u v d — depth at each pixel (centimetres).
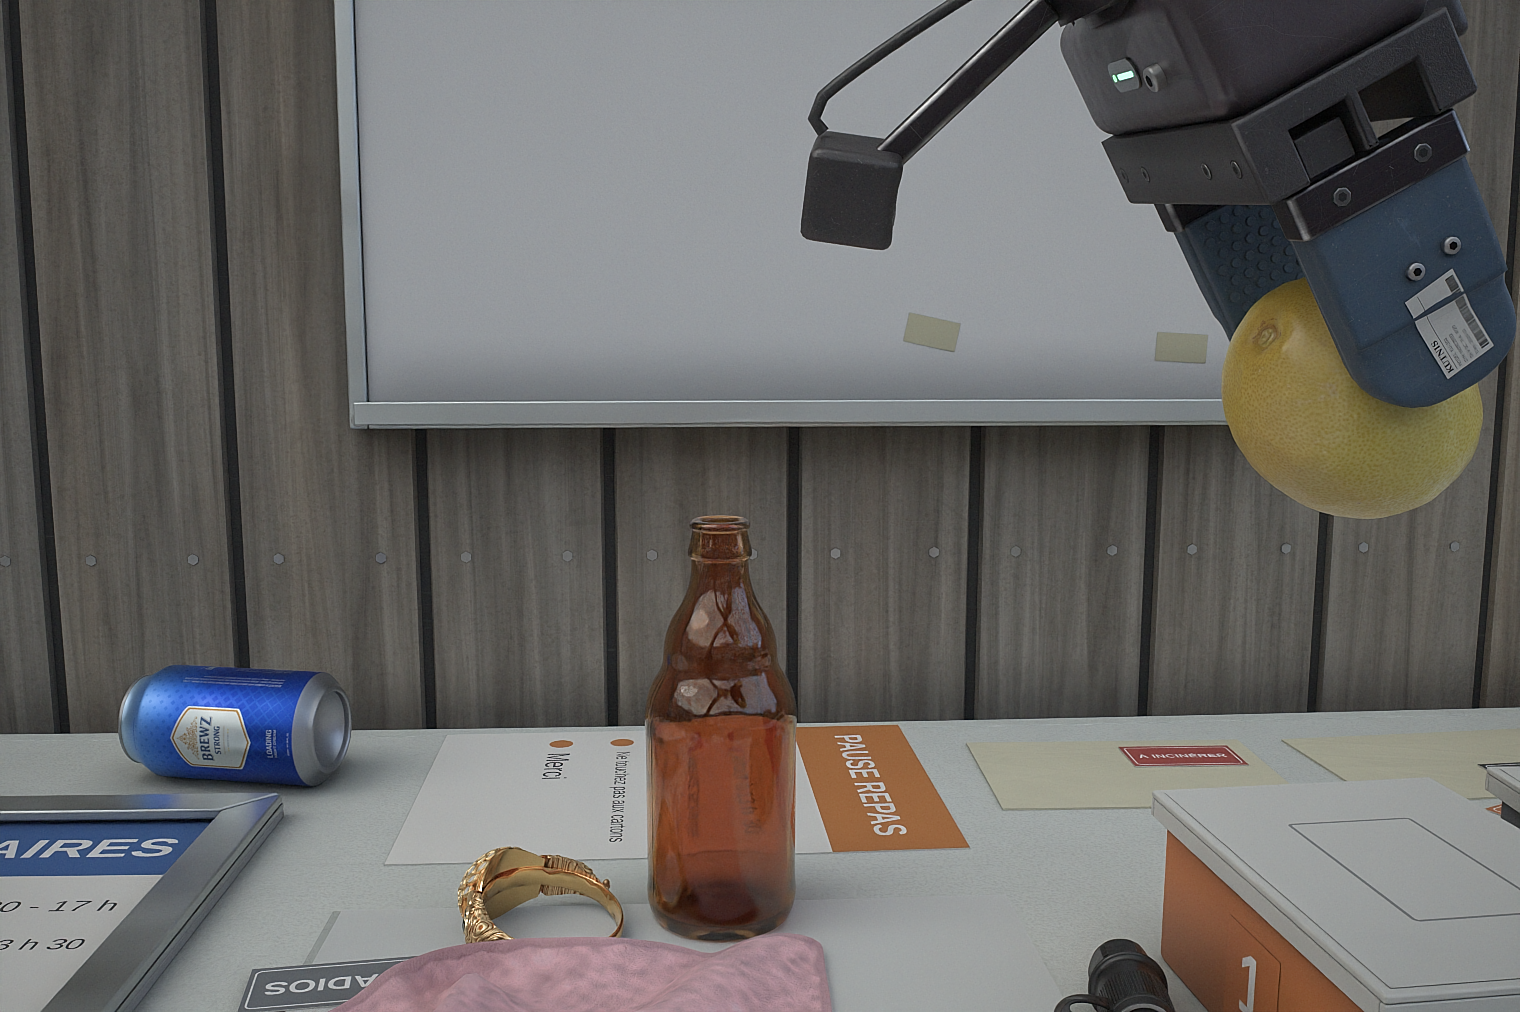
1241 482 93.4
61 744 85.7
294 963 57.0
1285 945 46.5
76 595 89.8
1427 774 79.9
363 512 90.1
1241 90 28.5
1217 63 28.4
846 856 68.5
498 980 54.0
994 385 90.2
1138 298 89.9
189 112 85.8
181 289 87.3
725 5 85.6
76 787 77.9
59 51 84.7
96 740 86.6
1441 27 28.4
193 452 88.9
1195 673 95.3
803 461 91.4
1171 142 32.6
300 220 87.2
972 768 81.7
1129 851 69.0
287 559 90.3
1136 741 86.4
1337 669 95.9
